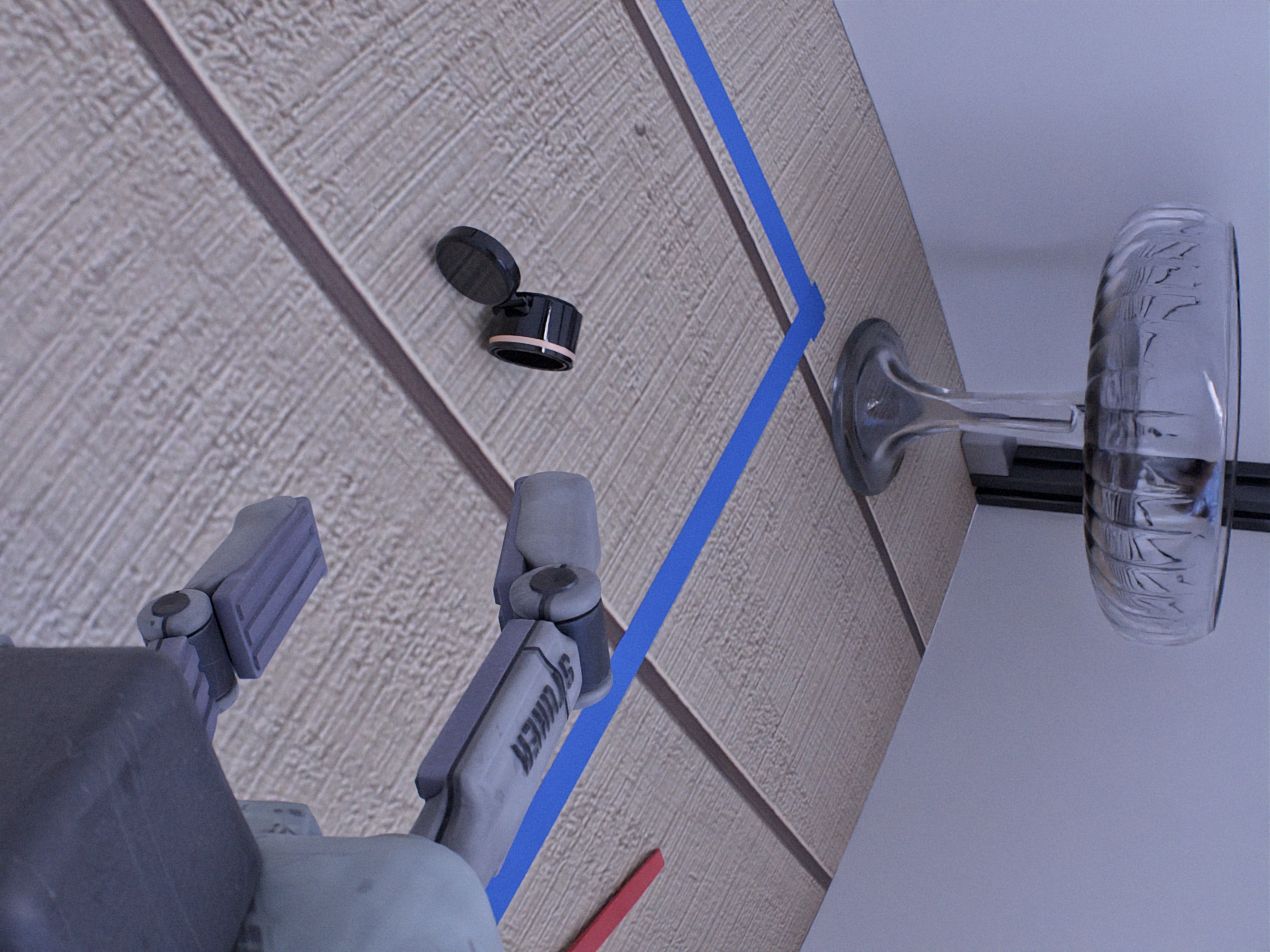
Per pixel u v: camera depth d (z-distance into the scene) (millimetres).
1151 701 588
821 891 603
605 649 121
